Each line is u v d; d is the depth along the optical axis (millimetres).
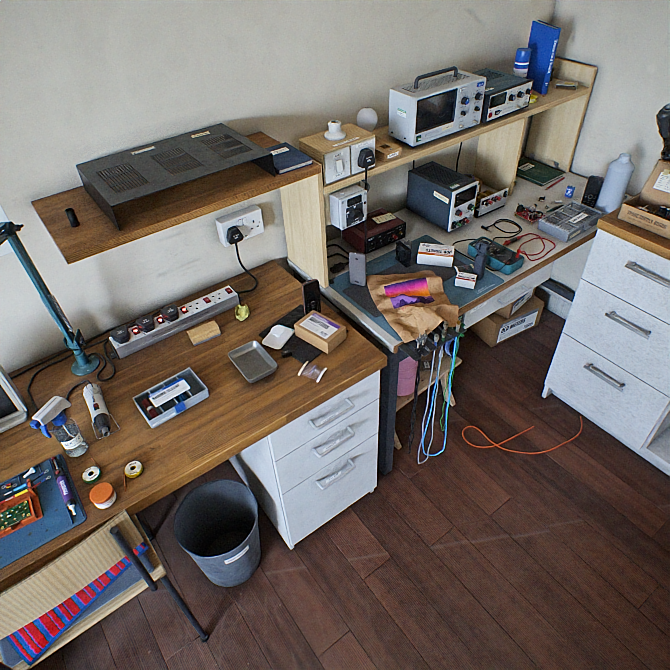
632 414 1907
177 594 1444
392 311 1613
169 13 1253
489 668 1532
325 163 1452
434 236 1934
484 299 1675
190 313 1592
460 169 2233
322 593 1711
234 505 1785
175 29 1280
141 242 1529
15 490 1167
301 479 1569
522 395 2299
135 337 1520
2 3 1060
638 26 1839
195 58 1344
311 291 1551
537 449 2089
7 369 1489
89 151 1311
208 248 1680
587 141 2175
